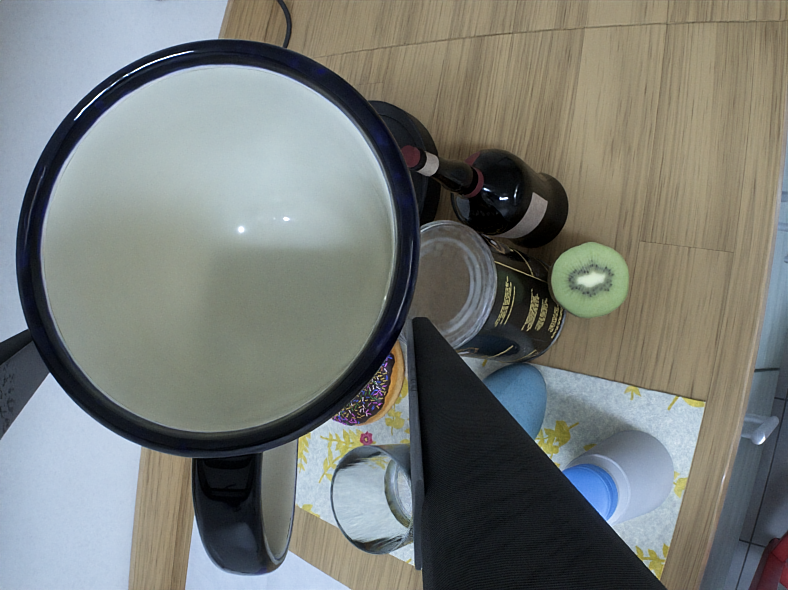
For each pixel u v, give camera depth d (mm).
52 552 628
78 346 124
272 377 191
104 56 607
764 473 1101
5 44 523
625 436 401
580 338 460
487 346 409
